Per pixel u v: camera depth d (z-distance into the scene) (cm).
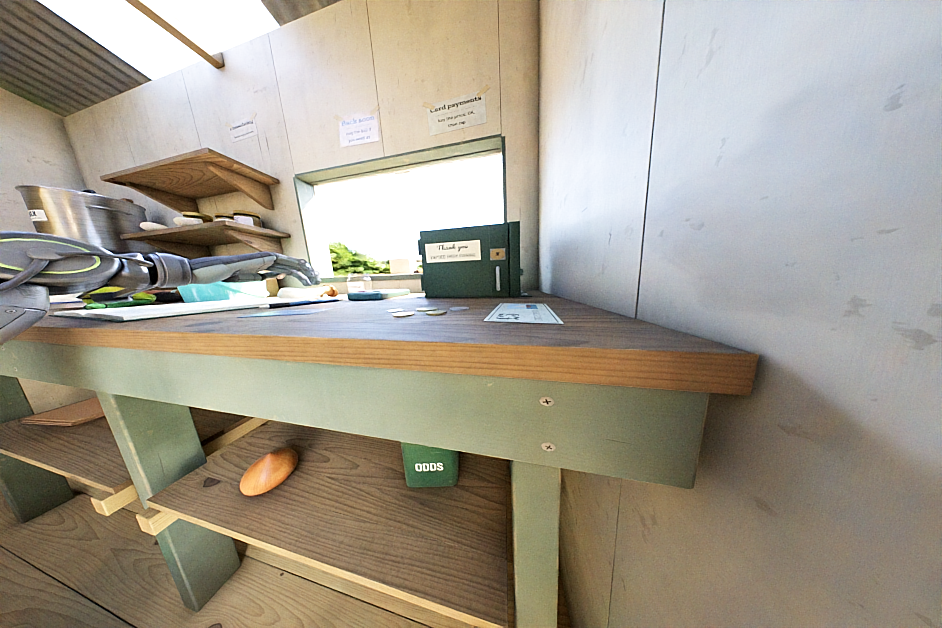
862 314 6.0
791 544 7.6
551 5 38.5
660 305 13.6
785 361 7.6
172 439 37.0
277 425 47.9
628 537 18.0
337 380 14.0
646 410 9.8
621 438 10.3
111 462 38.9
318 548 25.1
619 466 10.6
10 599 41.9
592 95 22.7
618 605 20.0
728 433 9.7
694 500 11.5
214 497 31.7
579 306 23.4
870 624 6.0
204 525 28.7
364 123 63.9
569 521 35.6
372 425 14.0
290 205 75.8
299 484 33.4
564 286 34.9
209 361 16.8
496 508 28.9
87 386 22.5
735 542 9.5
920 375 5.1
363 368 13.3
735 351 8.5
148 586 43.2
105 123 89.5
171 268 24.7
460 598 20.8
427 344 11.4
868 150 5.8
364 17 58.4
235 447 41.6
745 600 9.1
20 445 44.1
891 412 5.6
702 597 11.2
